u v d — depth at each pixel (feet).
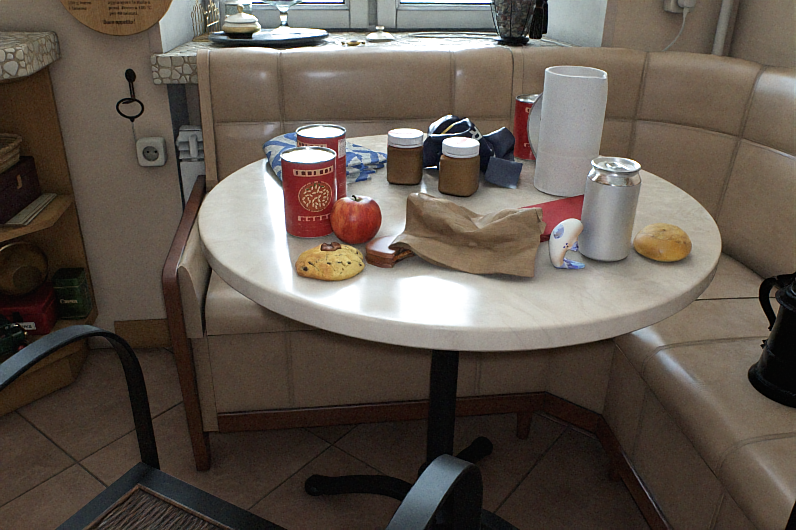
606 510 4.841
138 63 5.516
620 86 5.548
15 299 5.849
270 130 5.399
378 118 5.476
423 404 5.047
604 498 4.944
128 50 5.463
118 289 6.362
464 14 6.871
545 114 3.515
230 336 4.615
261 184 3.707
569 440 5.509
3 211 5.135
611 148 5.718
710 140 5.358
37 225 5.284
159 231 6.164
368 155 3.976
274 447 5.383
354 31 6.849
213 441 5.434
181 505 2.874
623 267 2.849
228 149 5.397
